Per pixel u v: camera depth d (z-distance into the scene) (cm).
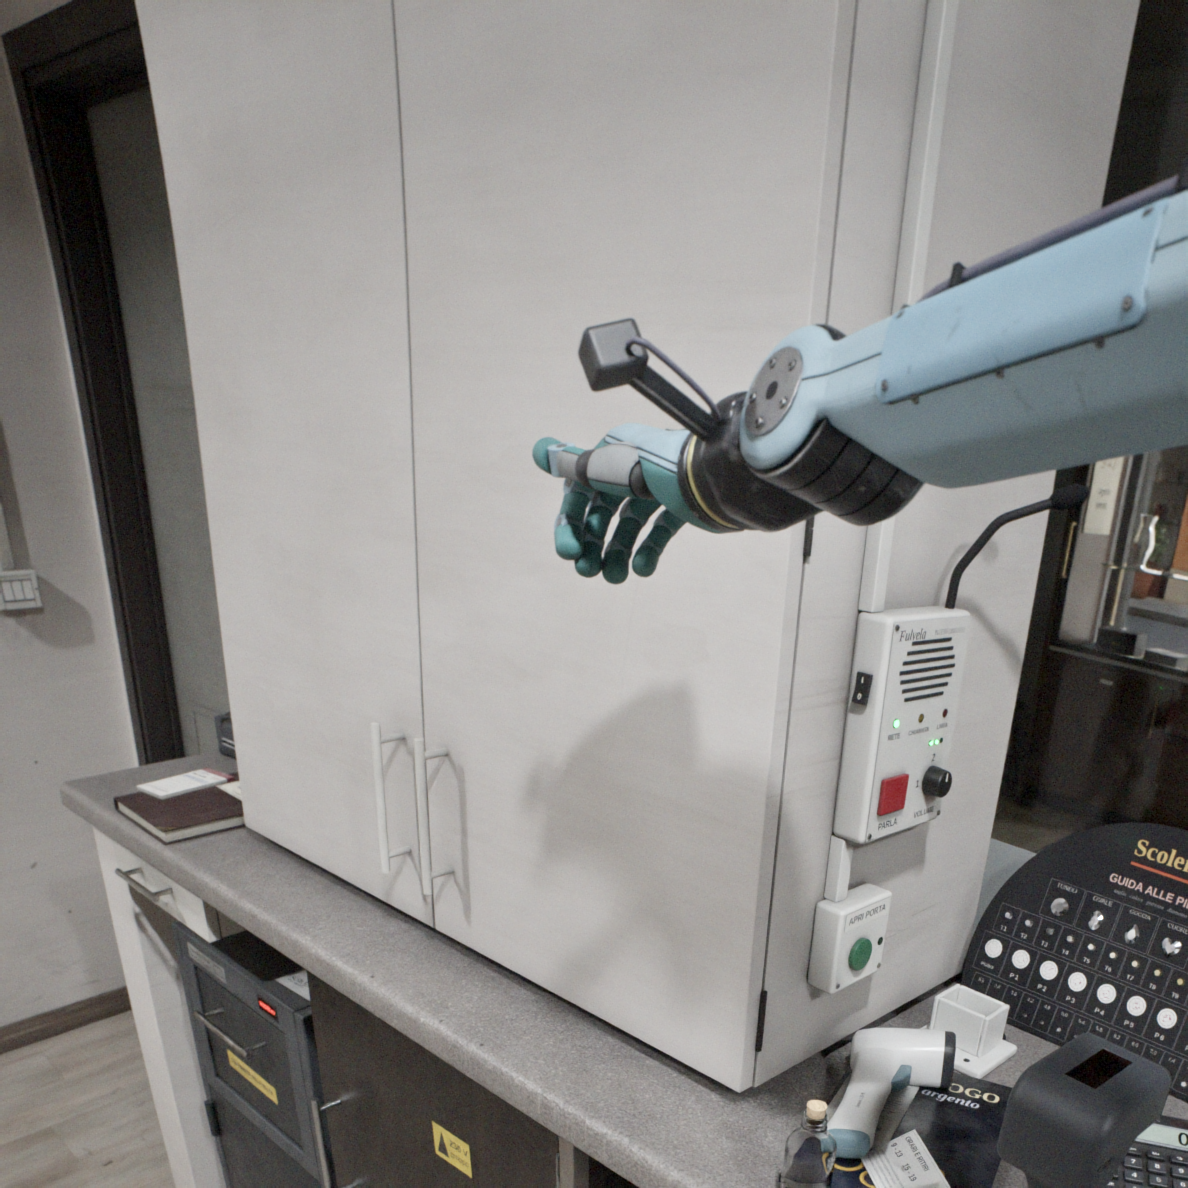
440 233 82.6
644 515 66.6
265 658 125.3
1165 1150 94.8
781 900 89.4
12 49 189.8
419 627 103.5
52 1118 250.6
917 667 84.5
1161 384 32.2
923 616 82.8
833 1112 97.6
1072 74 74.2
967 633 88.2
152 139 185.9
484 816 106.9
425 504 96.1
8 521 226.0
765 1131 95.8
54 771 256.2
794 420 45.0
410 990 112.5
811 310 65.0
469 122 76.5
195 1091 192.0
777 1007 95.5
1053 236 36.4
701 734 84.4
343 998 128.0
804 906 92.4
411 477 96.0
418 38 76.7
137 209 197.5
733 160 64.1
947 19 61.1
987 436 38.6
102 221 206.1
